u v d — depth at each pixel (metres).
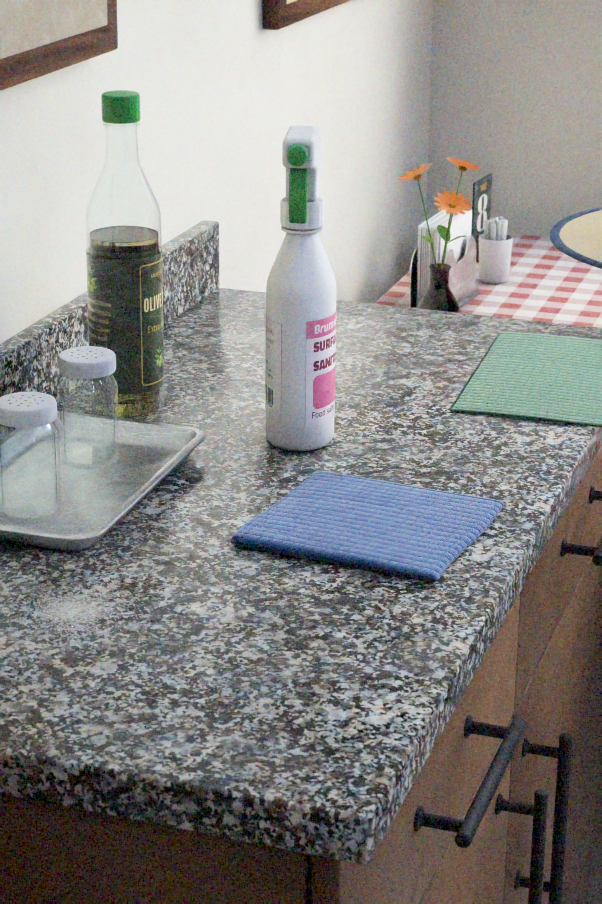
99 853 1.104
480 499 1.429
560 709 1.733
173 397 1.664
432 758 1.245
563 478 1.493
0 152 1.536
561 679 1.717
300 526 1.373
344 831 1.030
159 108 1.834
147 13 1.780
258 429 1.590
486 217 2.624
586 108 2.715
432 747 1.148
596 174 2.741
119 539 1.371
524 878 1.613
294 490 1.443
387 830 1.065
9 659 1.193
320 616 1.256
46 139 1.612
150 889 1.101
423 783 1.229
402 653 1.207
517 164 2.774
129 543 1.365
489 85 2.749
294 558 1.343
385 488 1.446
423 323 1.880
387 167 2.615
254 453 1.537
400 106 2.640
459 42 2.742
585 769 1.936
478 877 1.451
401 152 2.674
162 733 1.108
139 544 1.363
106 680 1.168
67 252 1.678
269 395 1.537
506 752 1.294
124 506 1.382
